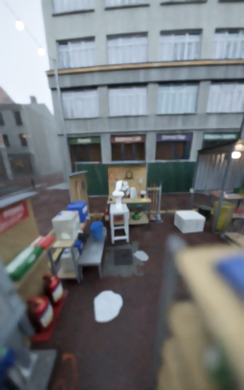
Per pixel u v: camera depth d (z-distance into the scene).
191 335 0.376
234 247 0.390
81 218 1.752
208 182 3.085
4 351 0.594
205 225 2.752
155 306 1.227
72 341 0.979
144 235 2.449
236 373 0.159
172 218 3.138
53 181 10.242
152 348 0.934
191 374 0.301
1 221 0.802
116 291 1.385
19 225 0.951
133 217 2.833
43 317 0.978
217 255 0.360
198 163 2.875
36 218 3.314
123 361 0.870
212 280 0.285
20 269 0.763
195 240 2.246
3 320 0.536
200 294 0.255
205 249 0.387
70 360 0.875
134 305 1.241
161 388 0.557
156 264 1.745
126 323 1.096
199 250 0.384
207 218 2.882
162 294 1.339
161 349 0.519
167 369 0.463
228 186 3.151
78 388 0.752
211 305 0.234
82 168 4.448
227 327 0.200
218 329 0.198
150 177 4.707
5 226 0.829
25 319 0.682
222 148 2.550
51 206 4.233
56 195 5.691
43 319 0.980
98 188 4.725
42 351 0.872
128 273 1.614
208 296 0.250
